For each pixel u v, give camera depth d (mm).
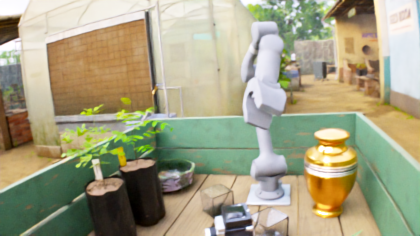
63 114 3294
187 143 1191
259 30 766
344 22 9535
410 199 435
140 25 2715
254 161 901
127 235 658
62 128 3364
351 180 678
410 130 3146
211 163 1176
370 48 9329
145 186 776
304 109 5419
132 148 1037
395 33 4304
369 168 757
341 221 700
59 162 685
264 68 698
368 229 631
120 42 2824
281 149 1072
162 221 827
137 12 2683
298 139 1043
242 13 4252
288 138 1054
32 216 560
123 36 2799
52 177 643
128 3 2752
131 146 1031
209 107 2718
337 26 9659
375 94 5984
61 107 3282
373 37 9278
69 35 3010
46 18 3150
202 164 1190
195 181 1124
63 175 684
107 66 2934
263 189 906
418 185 404
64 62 3125
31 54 3363
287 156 1070
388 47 4743
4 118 4113
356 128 941
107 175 877
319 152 721
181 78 2749
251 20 5310
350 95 6708
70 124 3299
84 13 2948
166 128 1207
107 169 879
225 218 567
